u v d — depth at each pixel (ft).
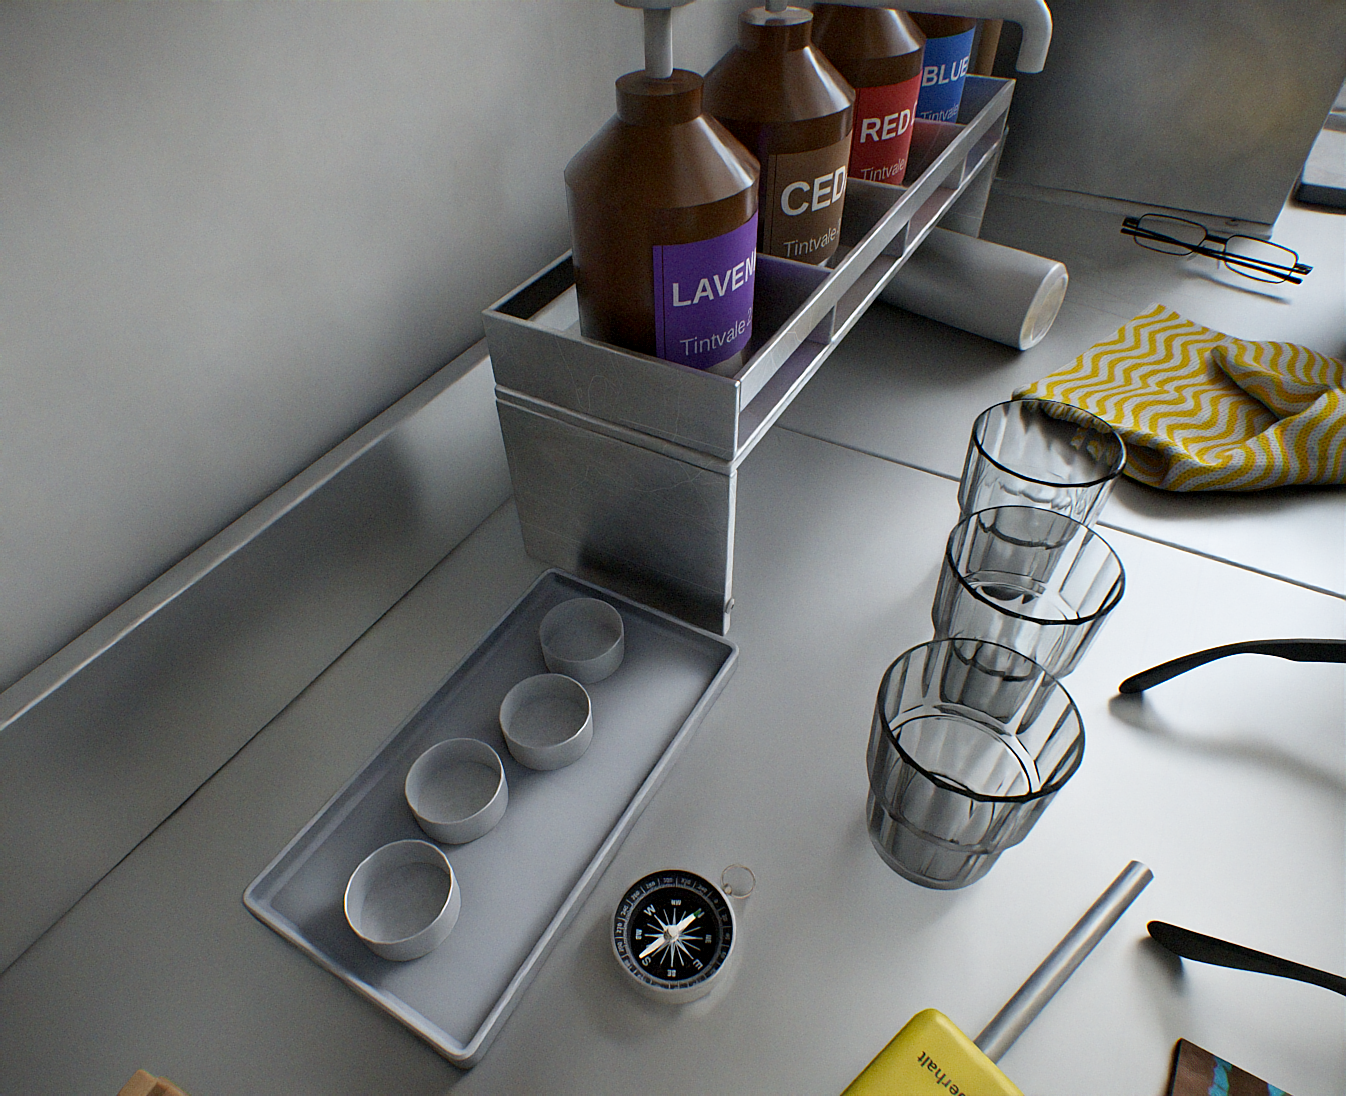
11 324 0.837
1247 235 2.234
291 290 1.099
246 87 0.956
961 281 1.833
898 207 1.353
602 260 1.056
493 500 1.555
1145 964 0.977
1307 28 1.976
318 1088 0.919
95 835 1.060
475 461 1.467
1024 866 1.064
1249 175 2.205
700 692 1.253
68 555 0.967
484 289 1.421
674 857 1.089
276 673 1.233
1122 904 0.978
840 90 1.207
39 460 0.904
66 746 0.983
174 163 0.917
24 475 0.896
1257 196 2.224
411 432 1.302
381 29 1.079
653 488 1.201
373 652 1.346
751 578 1.430
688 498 1.176
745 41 1.185
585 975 0.991
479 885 1.058
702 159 0.994
